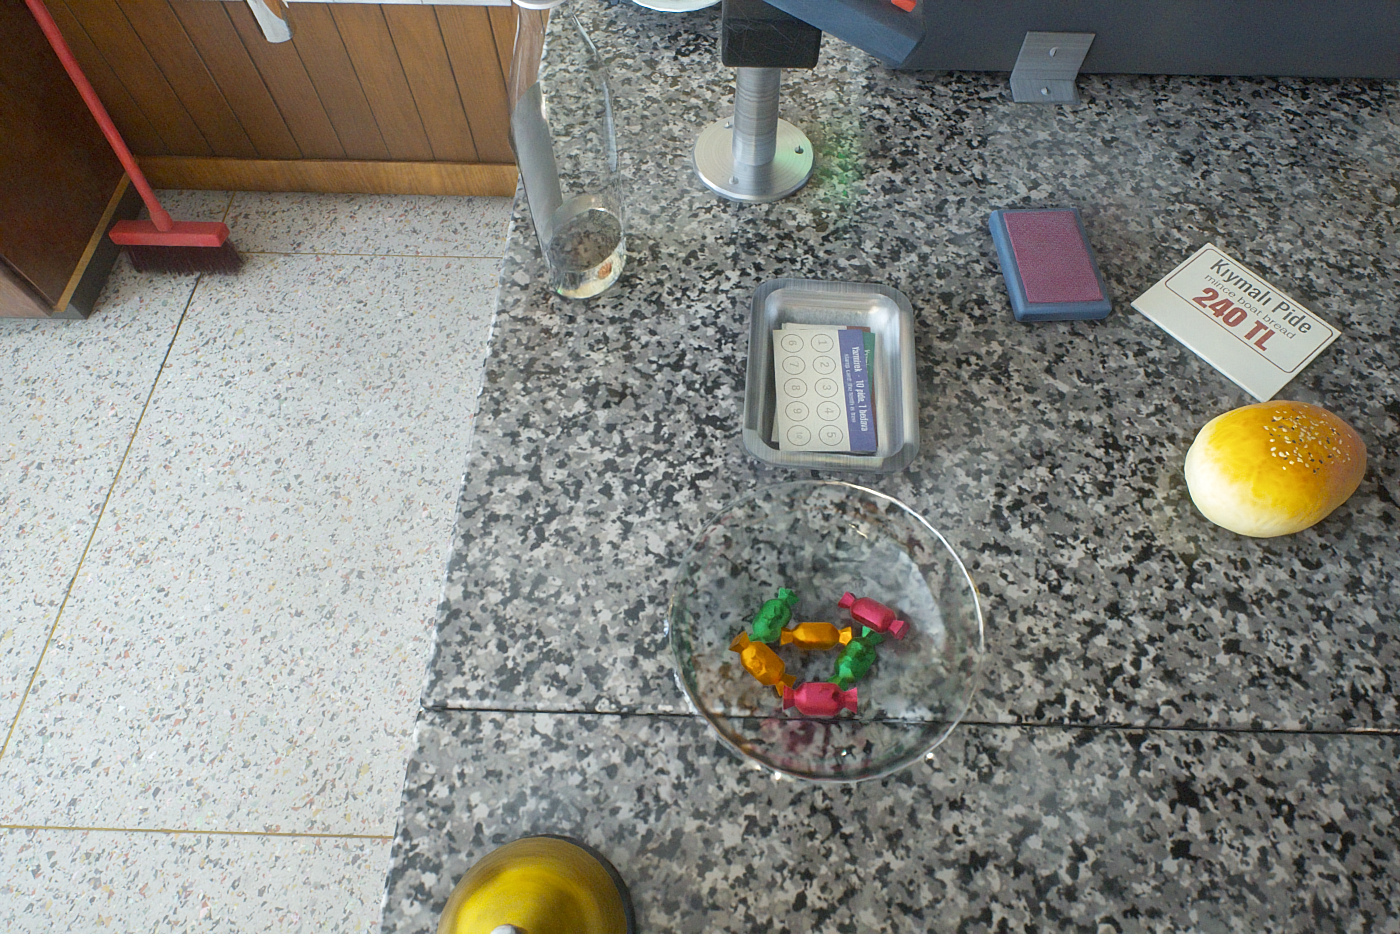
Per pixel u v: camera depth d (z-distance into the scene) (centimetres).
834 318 51.2
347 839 124.7
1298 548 44.4
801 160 57.6
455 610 42.6
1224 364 49.8
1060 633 42.1
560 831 37.6
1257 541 44.6
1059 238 53.2
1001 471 46.6
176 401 162.0
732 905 36.2
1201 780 38.7
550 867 33.0
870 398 48.1
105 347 168.1
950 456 47.0
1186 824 37.8
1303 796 38.4
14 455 156.0
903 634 39.6
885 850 37.3
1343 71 61.4
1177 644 41.9
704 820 37.8
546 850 34.0
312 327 170.8
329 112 171.1
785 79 62.6
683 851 37.2
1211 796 38.4
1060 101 61.2
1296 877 36.8
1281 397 49.0
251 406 161.5
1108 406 48.7
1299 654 41.6
